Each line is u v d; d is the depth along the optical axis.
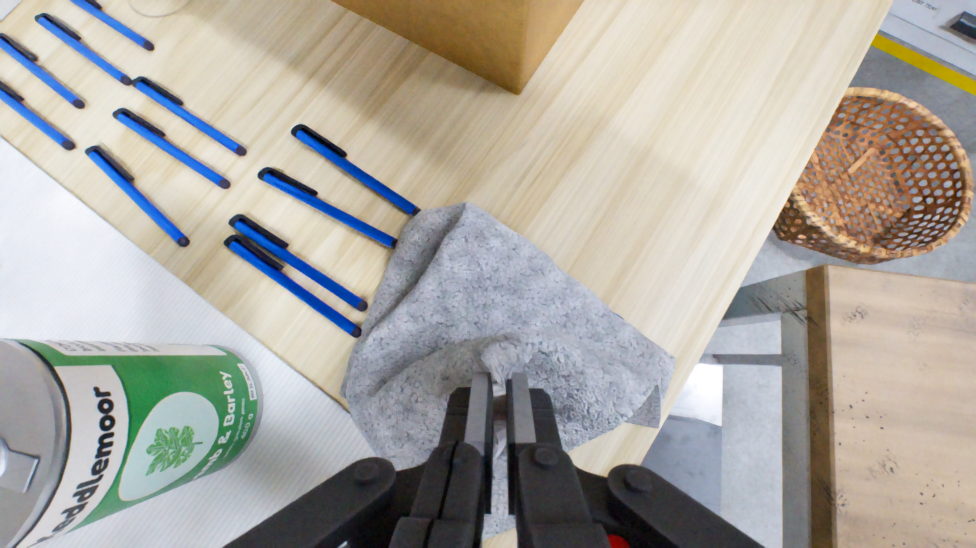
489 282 0.202
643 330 0.225
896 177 1.144
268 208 0.253
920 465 0.192
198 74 0.278
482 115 0.260
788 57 0.260
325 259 0.243
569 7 0.253
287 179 0.249
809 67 0.257
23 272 0.248
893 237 1.100
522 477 0.079
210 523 0.210
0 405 0.122
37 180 0.262
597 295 0.231
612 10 0.274
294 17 0.285
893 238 1.098
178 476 0.172
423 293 0.200
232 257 0.246
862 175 1.164
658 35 0.268
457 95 0.264
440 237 0.222
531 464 0.083
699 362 0.932
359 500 0.074
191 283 0.244
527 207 0.245
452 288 0.201
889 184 1.154
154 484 0.159
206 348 0.211
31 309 0.242
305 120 0.266
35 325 0.239
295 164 0.259
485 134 0.257
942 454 0.192
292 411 0.221
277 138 0.263
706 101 0.255
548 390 0.127
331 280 0.234
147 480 0.153
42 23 0.287
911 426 0.196
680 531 0.066
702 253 0.233
